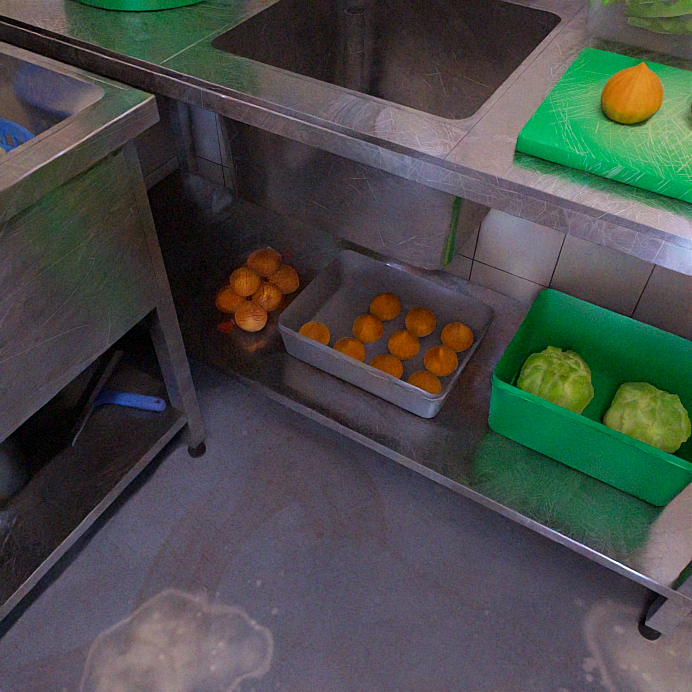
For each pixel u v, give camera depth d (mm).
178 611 1307
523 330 1370
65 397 1425
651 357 1371
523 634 1288
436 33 1206
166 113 1910
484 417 1383
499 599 1333
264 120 901
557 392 1293
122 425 1379
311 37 1215
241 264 1689
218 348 1498
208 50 973
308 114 857
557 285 1631
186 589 1336
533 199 766
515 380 1448
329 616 1305
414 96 1305
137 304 1084
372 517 1448
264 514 1448
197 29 1019
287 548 1397
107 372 1456
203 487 1490
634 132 802
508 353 1312
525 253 1620
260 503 1466
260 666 1242
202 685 1219
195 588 1338
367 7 1244
